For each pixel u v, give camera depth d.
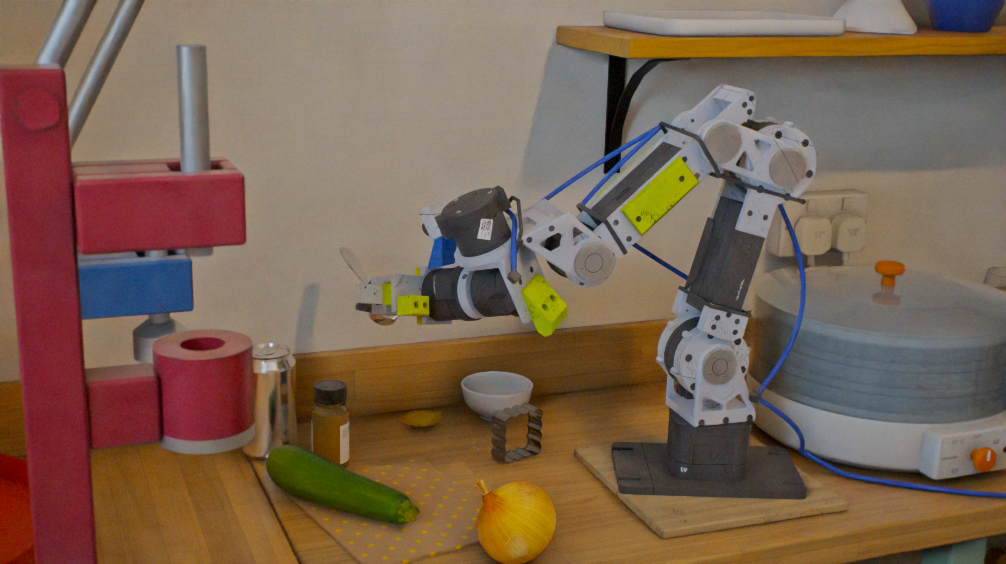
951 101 1.859
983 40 1.588
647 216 1.290
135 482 1.403
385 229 1.582
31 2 1.364
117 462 1.455
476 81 1.576
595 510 1.363
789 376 1.562
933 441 1.425
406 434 1.560
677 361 1.364
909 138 1.848
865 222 1.777
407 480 1.418
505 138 1.610
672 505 1.354
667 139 1.343
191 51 0.657
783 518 1.348
